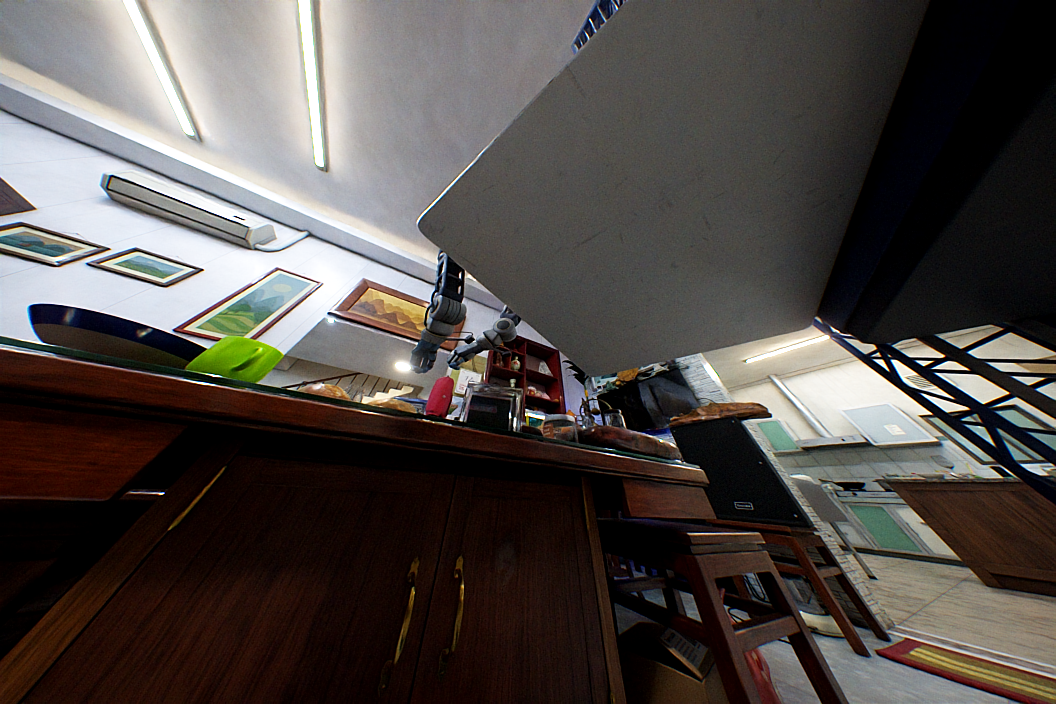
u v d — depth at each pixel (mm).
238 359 323
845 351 3825
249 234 1849
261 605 243
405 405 392
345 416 309
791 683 621
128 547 226
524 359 2808
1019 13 101
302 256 2134
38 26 1442
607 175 182
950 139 135
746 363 4309
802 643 475
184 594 227
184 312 1456
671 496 545
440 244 241
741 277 255
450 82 1544
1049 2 95
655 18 122
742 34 124
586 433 574
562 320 334
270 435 296
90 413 221
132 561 223
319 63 1506
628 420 2220
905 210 167
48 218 1407
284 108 1698
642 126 157
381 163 1954
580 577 409
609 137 163
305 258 2136
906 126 146
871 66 131
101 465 208
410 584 304
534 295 295
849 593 960
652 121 155
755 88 140
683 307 298
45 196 1465
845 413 3606
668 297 285
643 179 183
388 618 279
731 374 4694
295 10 1341
